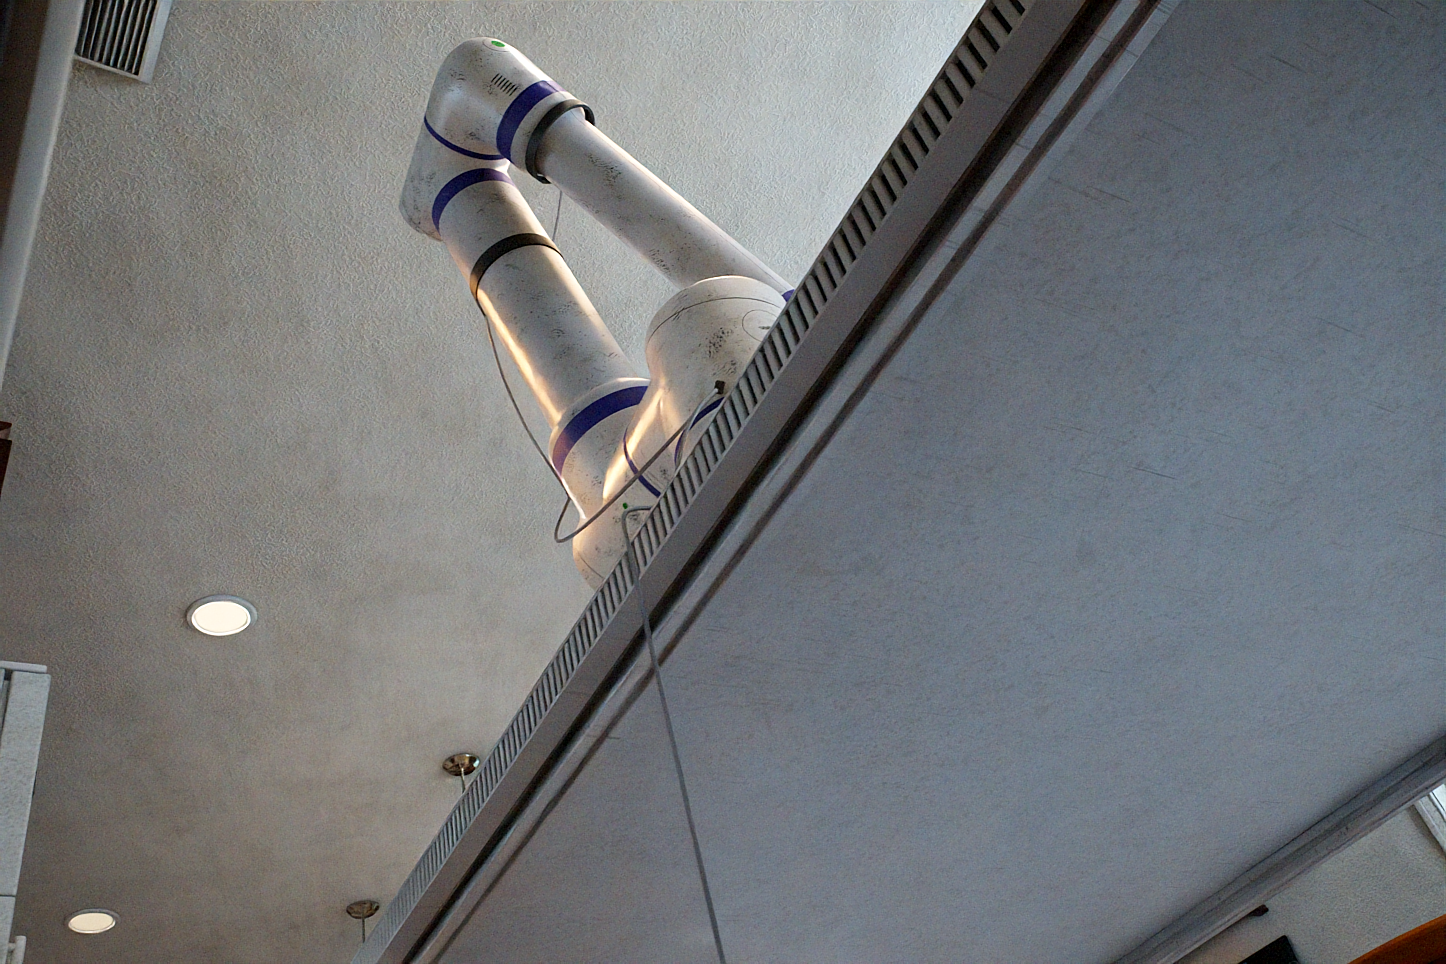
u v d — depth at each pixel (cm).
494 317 151.1
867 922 175.1
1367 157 90.9
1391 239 97.7
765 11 250.8
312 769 409.6
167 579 331.3
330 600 351.2
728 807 141.8
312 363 290.0
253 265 267.9
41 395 280.4
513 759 120.2
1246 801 173.0
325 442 308.4
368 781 421.8
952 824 157.8
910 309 86.7
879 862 161.4
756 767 136.5
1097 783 158.3
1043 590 123.2
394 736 405.9
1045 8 73.2
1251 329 101.8
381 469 319.0
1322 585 134.3
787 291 144.6
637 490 126.9
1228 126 86.1
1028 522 114.5
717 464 95.8
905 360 90.2
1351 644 145.7
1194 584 128.5
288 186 256.2
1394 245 98.3
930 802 151.9
